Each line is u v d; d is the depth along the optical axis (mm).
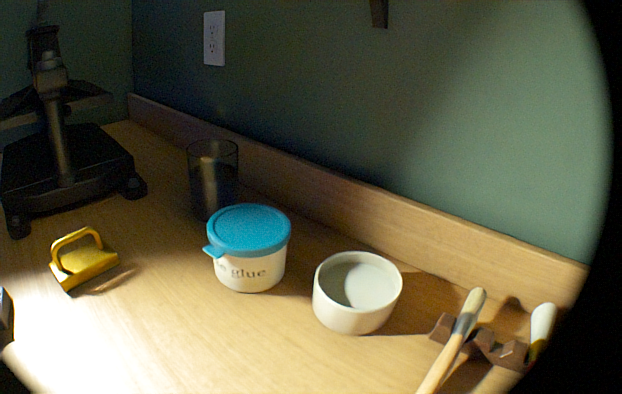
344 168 479
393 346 263
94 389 187
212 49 636
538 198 264
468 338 229
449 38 316
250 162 587
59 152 444
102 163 555
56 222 442
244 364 252
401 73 376
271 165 547
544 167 254
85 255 351
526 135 268
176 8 719
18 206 410
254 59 564
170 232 459
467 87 315
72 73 847
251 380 233
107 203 520
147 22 853
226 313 318
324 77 466
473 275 315
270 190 564
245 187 606
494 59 280
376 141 428
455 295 319
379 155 429
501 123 291
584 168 208
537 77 243
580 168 213
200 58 686
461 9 293
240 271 336
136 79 991
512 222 295
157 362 241
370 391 212
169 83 818
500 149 298
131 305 311
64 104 476
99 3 840
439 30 322
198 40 677
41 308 265
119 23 916
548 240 253
